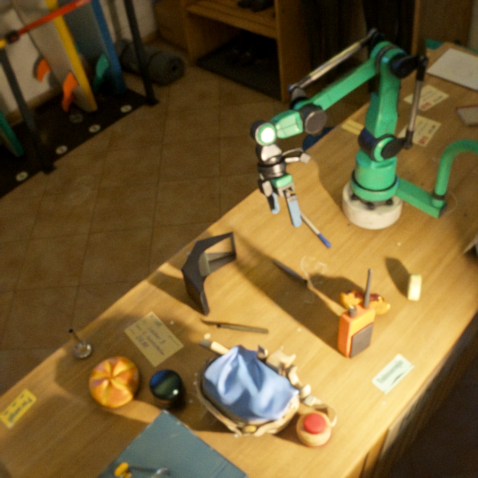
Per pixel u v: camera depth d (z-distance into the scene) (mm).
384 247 1234
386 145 1127
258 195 1391
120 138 3195
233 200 2729
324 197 1362
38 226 2757
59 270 2534
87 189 2911
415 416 1424
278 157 1023
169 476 838
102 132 3261
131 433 991
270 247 1270
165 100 3422
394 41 2662
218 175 2869
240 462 934
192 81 3545
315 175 1421
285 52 3003
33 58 3364
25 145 3262
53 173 3044
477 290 1124
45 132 3330
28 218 2809
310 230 1293
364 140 1156
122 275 2474
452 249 1208
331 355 1063
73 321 2324
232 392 915
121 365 1050
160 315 1172
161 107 3371
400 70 994
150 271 2473
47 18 2537
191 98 3403
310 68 3079
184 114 3288
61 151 3166
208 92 3430
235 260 1254
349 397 998
